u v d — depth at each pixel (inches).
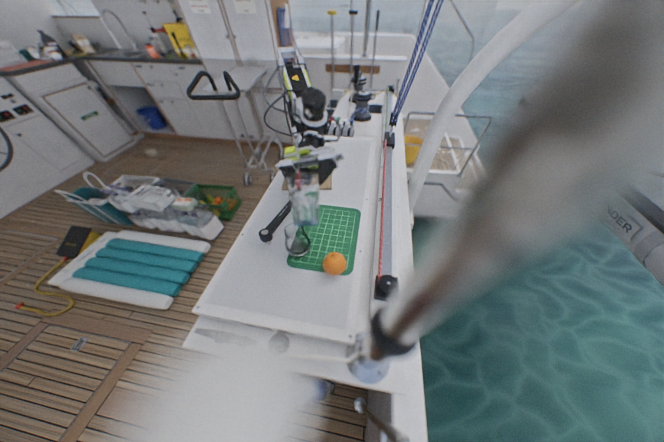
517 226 2.66
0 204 75.57
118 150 105.63
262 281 23.44
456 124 131.79
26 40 90.29
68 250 64.02
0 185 75.04
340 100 66.19
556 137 1.98
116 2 88.02
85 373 45.02
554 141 2.00
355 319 20.72
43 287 58.19
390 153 40.88
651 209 25.61
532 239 2.68
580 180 2.02
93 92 93.28
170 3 85.21
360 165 38.67
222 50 78.18
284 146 107.75
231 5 67.88
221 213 76.54
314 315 20.96
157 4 86.18
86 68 92.60
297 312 21.16
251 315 21.05
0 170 71.49
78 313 53.42
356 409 40.69
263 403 2.08
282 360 2.60
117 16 91.80
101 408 41.23
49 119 85.65
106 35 98.39
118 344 48.67
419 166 45.34
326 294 22.39
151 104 117.76
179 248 62.83
